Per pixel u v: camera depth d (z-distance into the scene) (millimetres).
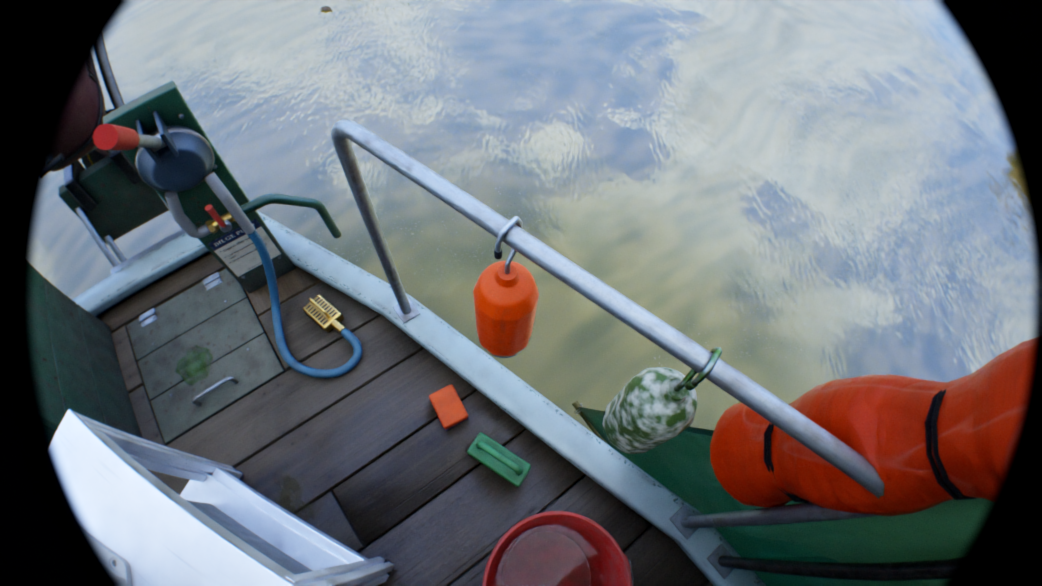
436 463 1045
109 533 462
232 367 1114
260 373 1114
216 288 1220
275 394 1091
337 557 804
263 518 823
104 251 1154
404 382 1134
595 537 842
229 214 938
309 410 1080
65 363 826
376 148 582
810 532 713
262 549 739
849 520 598
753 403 452
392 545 951
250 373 1111
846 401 470
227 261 1081
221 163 883
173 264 1200
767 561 756
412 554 946
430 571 932
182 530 481
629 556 976
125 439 617
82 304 1101
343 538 948
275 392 1093
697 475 1055
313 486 994
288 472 1004
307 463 1018
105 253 1158
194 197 895
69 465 492
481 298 644
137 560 454
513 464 984
